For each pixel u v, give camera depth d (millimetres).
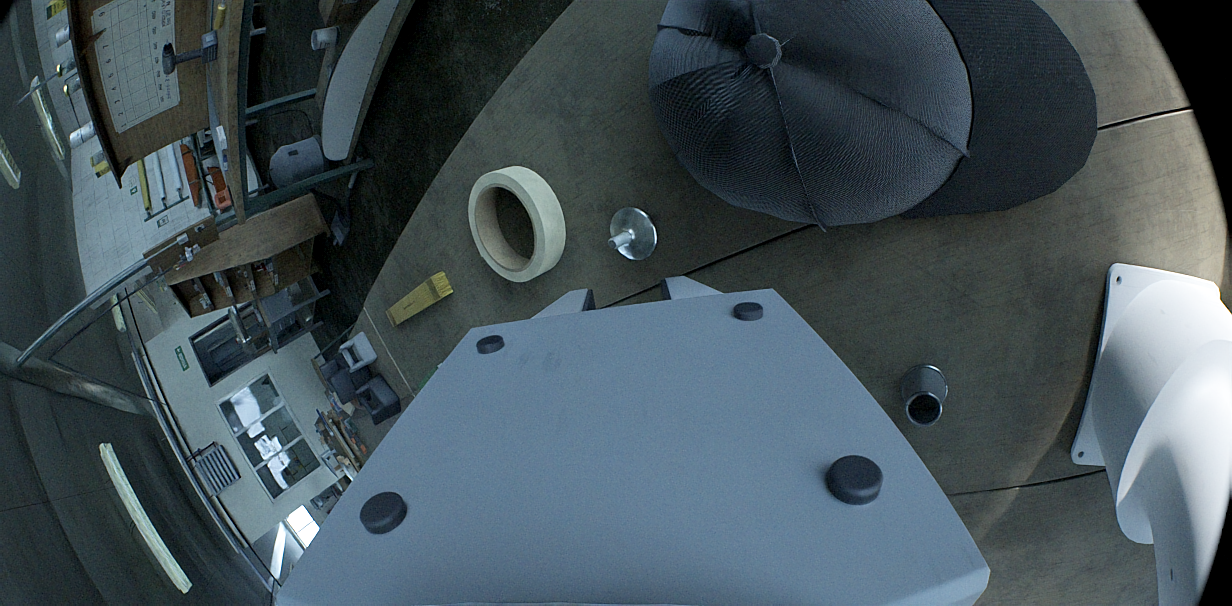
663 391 59
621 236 278
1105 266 77
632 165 265
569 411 59
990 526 183
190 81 1071
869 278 196
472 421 62
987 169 112
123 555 1679
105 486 1912
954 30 85
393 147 1859
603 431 53
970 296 155
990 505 180
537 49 256
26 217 1088
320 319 5012
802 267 223
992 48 76
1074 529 121
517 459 51
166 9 594
